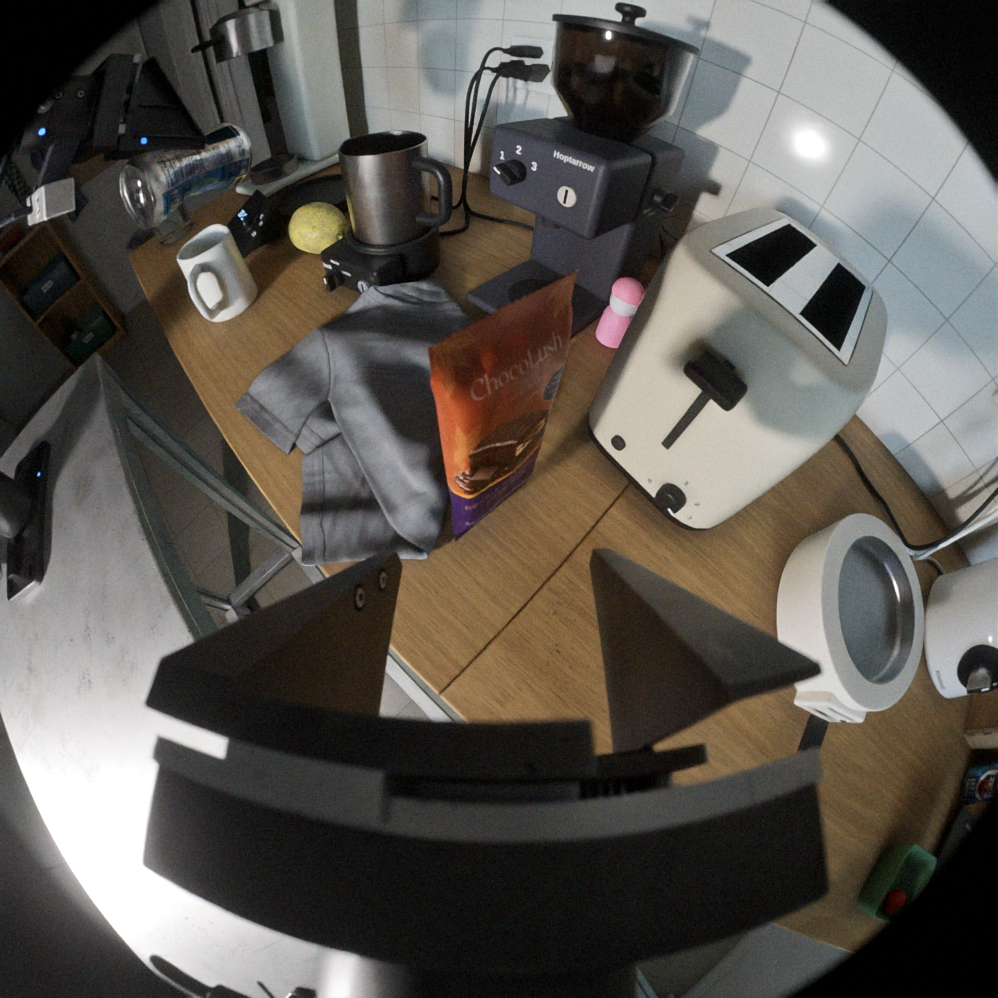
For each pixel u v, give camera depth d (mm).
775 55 167
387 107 554
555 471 330
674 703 61
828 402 154
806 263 199
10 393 1171
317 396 341
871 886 133
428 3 310
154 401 1403
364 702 98
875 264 260
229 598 966
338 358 349
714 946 605
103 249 1279
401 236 367
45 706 169
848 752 223
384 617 124
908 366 294
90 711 181
